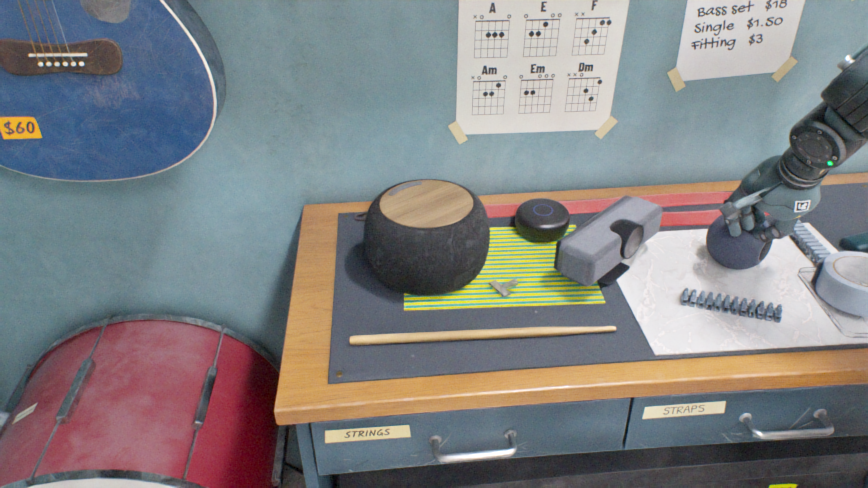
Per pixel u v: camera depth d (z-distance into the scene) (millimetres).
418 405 956
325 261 1219
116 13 978
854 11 1288
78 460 1171
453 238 1057
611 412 1009
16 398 1596
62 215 1355
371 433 982
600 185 1437
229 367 1440
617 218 1139
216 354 1420
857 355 1023
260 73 1237
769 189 978
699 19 1263
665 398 1003
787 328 1060
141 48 1004
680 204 1366
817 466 1274
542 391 966
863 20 1300
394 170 1369
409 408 958
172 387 1328
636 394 987
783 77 1345
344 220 1324
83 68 1003
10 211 1341
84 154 1072
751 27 1282
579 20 1240
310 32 1205
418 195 1135
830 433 1018
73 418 1247
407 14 1204
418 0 1193
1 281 1424
